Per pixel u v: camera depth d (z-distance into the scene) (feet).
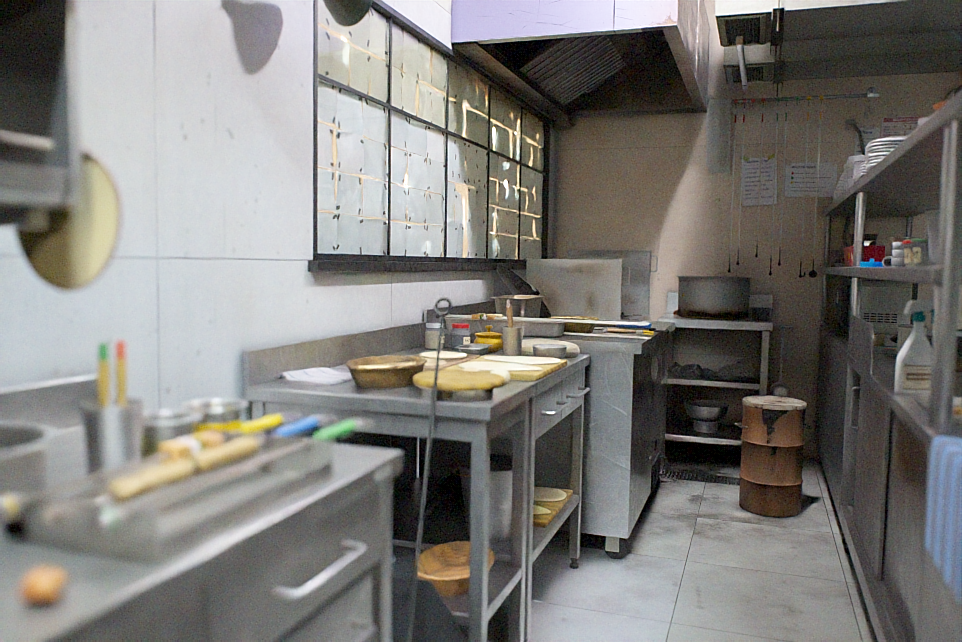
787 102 16.149
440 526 8.941
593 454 10.437
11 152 3.777
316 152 8.268
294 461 4.294
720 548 11.182
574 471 10.250
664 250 17.130
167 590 2.938
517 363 8.683
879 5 10.190
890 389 7.718
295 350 7.888
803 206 15.920
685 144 16.846
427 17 10.836
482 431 6.547
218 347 6.911
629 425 10.259
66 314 5.376
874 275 8.510
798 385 16.434
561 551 10.957
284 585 3.779
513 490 7.752
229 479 4.159
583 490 10.513
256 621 3.574
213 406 5.123
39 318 5.175
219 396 6.951
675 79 16.806
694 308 15.545
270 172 7.533
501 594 7.169
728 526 12.133
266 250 7.524
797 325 16.364
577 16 11.034
